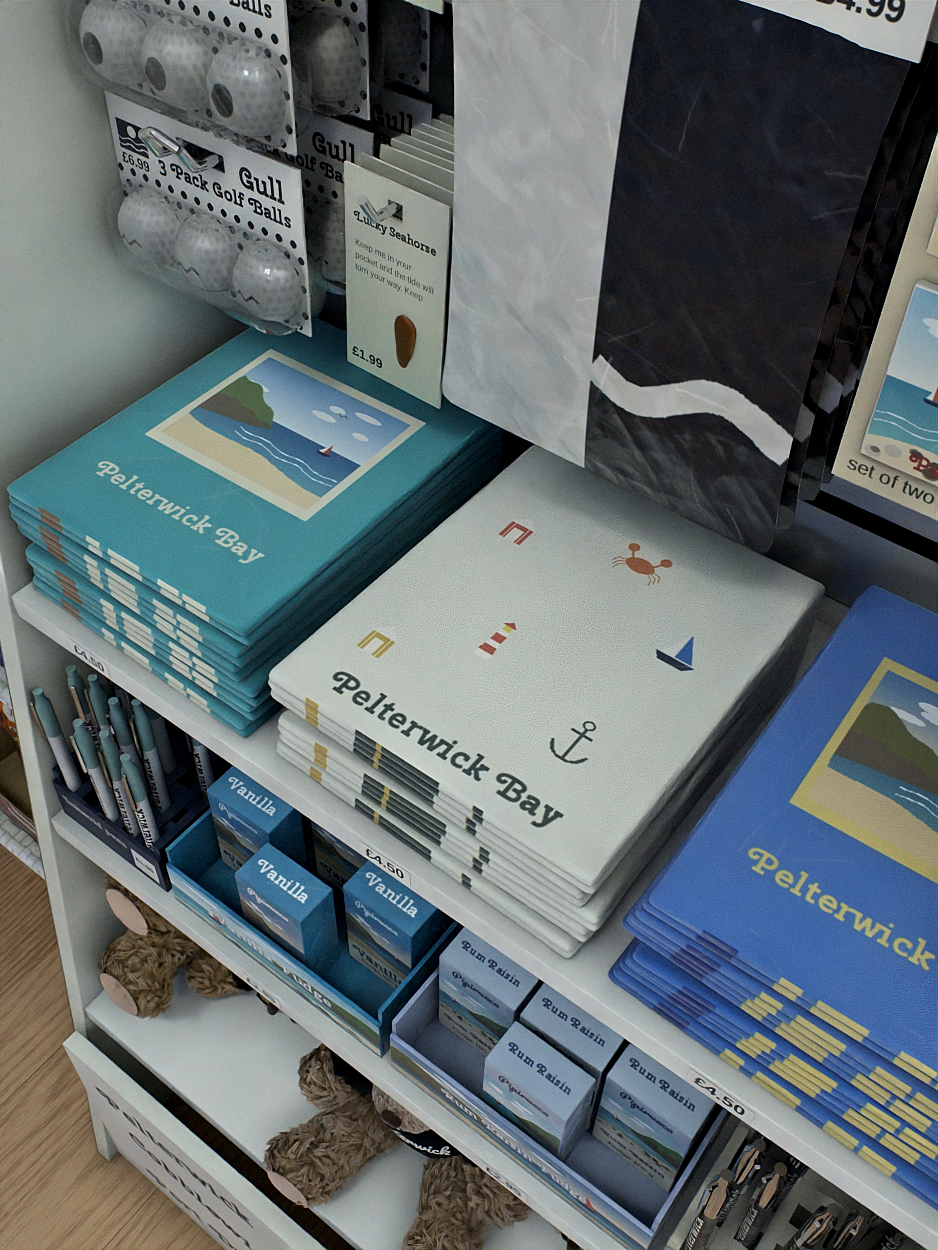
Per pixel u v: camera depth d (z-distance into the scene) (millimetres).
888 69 386
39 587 747
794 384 475
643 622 642
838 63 393
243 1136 983
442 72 687
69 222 658
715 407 501
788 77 405
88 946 1012
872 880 521
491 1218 884
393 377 654
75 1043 1050
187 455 701
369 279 621
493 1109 709
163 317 747
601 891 568
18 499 679
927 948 500
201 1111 1000
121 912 915
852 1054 488
